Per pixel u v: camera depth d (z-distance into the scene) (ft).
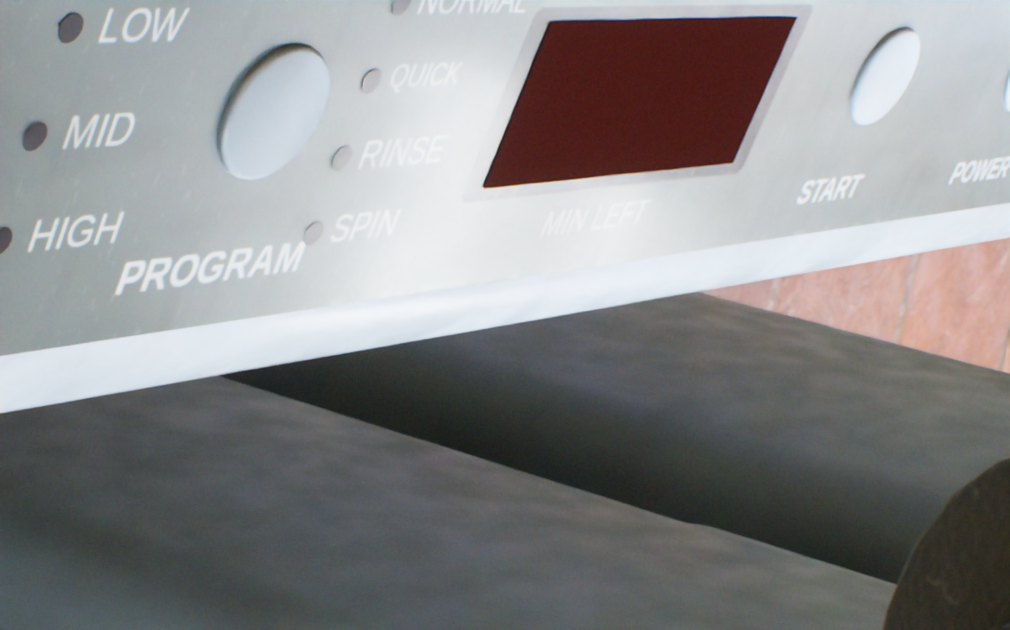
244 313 1.373
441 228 1.476
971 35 1.883
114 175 1.233
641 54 1.542
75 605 3.304
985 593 0.270
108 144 1.218
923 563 0.279
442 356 4.122
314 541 3.315
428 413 4.089
